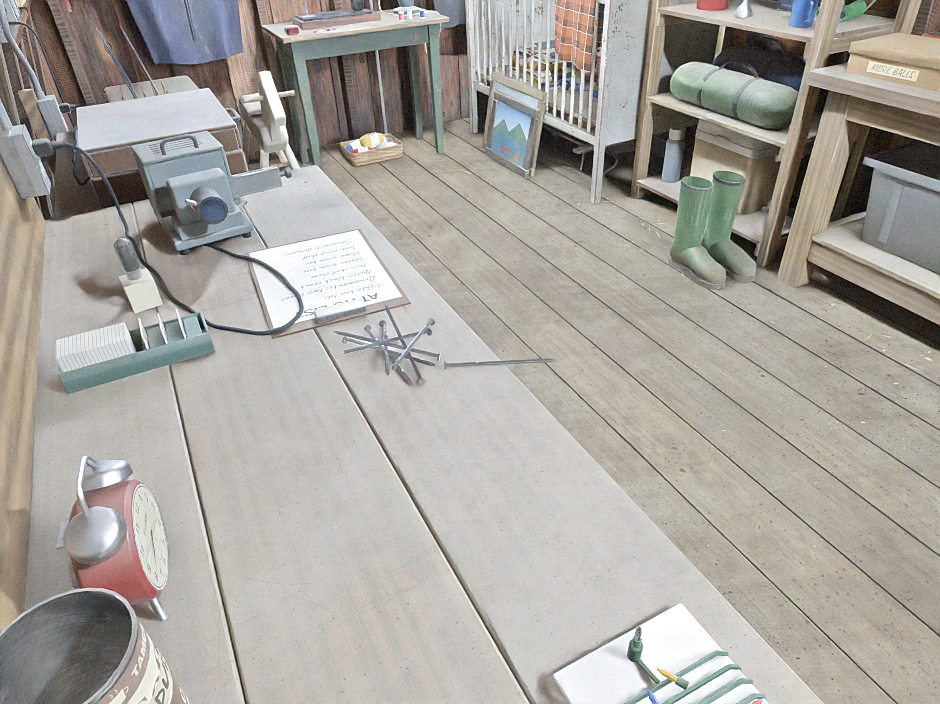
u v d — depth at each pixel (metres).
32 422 0.837
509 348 2.272
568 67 3.685
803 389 2.036
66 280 1.162
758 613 1.434
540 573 0.639
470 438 0.796
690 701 0.520
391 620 0.604
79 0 3.180
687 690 0.518
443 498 0.720
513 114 3.546
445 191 3.432
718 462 1.801
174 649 0.589
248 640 0.593
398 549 0.668
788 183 2.458
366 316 1.028
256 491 0.739
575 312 2.442
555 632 0.588
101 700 0.427
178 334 0.952
